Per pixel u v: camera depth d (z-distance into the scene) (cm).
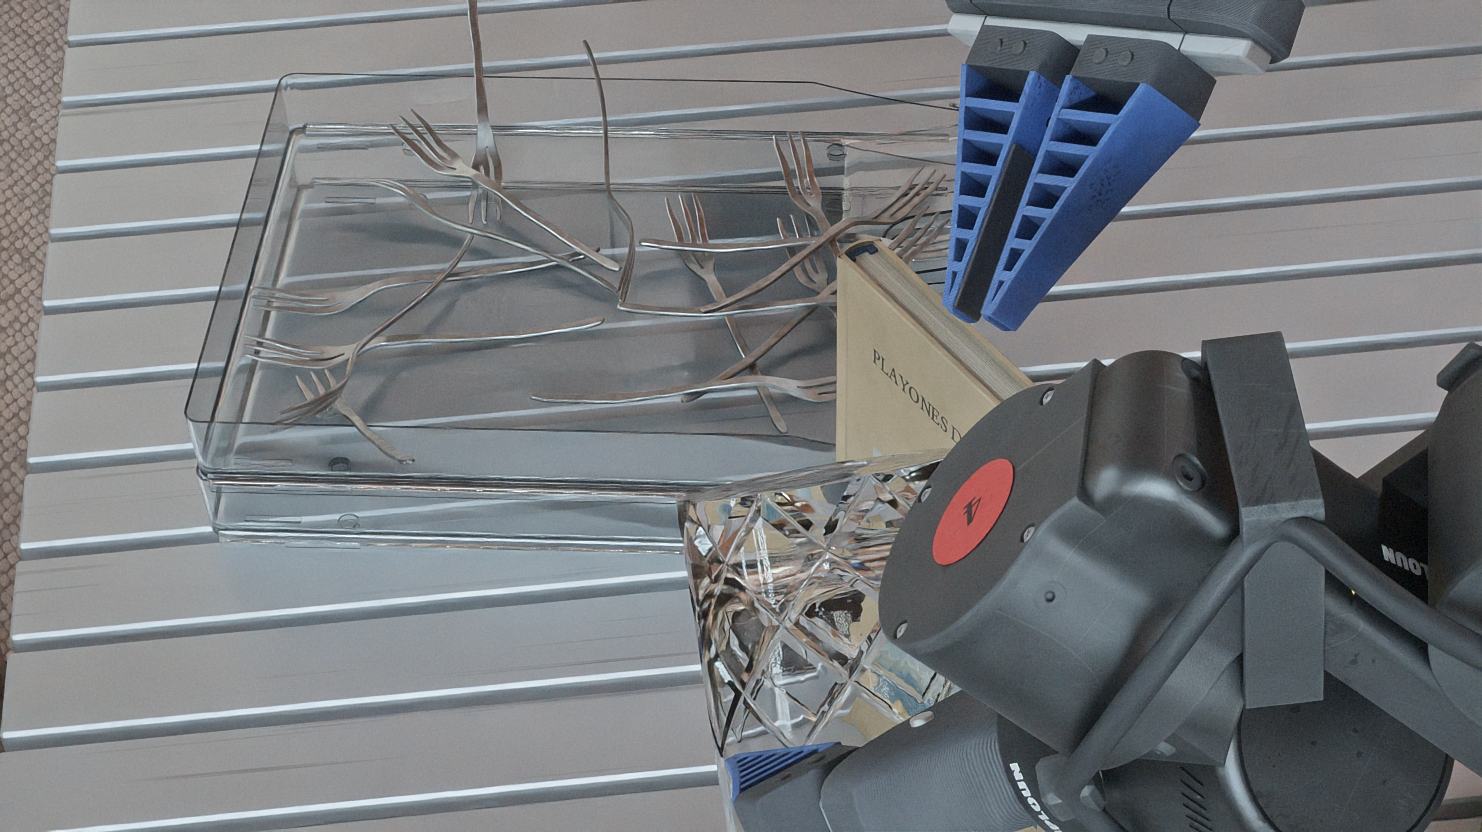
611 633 121.8
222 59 152.5
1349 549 49.1
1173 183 143.2
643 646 121.2
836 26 153.6
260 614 123.1
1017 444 54.2
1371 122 147.0
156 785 116.2
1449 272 137.8
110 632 122.7
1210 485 50.8
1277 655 52.0
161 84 151.0
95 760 117.2
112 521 127.3
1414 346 135.2
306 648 121.5
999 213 75.7
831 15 154.3
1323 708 55.0
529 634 121.8
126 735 119.1
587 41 153.0
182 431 131.4
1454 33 152.0
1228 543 51.0
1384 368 132.9
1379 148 145.0
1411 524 54.2
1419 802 55.7
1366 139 145.5
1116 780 57.8
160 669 120.8
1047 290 74.6
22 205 263.0
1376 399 131.4
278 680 120.2
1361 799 55.2
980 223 75.5
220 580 124.5
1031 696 53.1
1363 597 48.9
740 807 64.5
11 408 242.9
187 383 133.8
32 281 255.0
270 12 155.6
